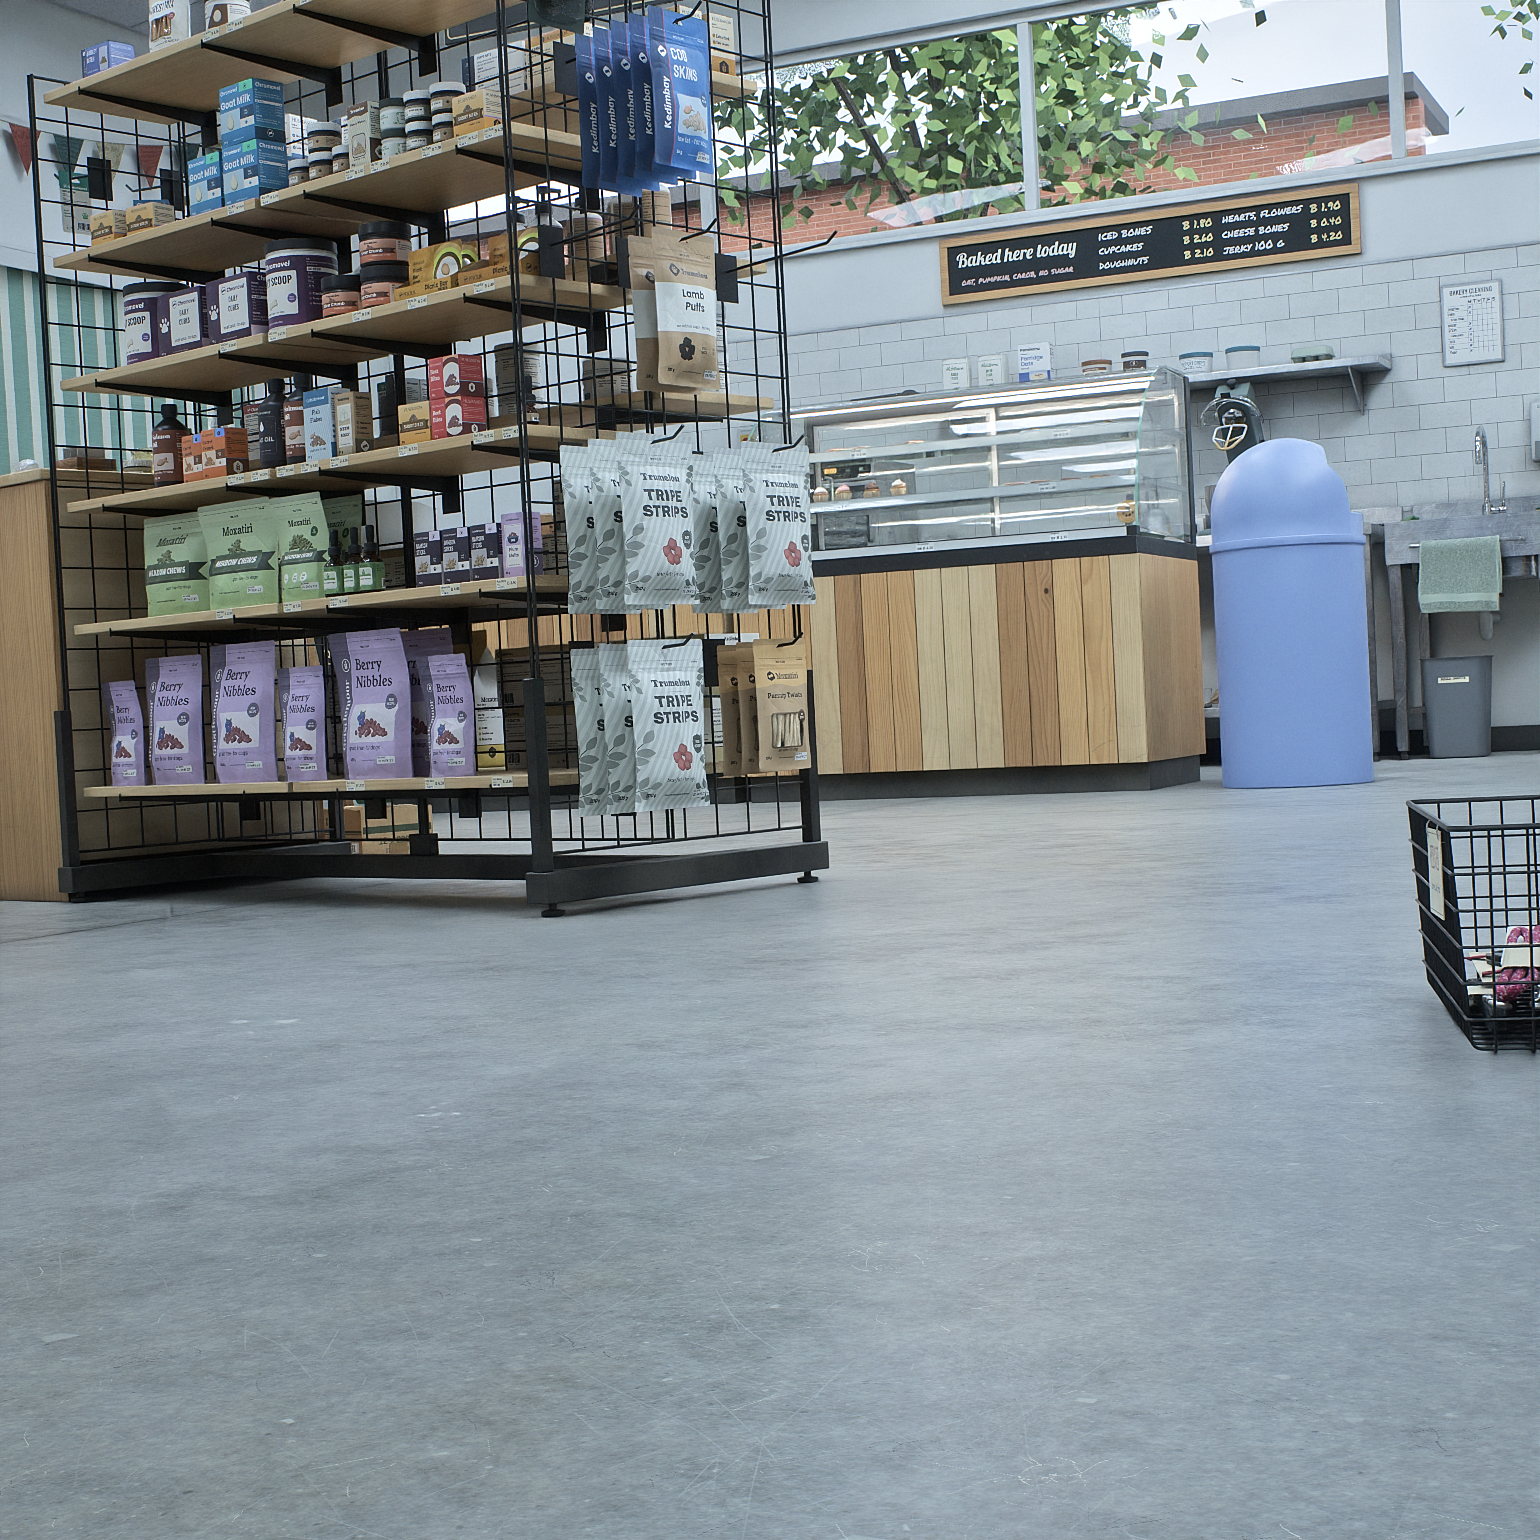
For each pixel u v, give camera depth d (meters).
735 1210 1.492
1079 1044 2.125
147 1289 1.357
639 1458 1.003
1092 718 7.478
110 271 4.740
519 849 5.856
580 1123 1.842
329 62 4.480
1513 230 9.377
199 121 4.782
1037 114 12.965
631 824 6.909
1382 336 9.600
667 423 4.389
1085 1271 1.289
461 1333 1.224
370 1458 1.022
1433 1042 2.033
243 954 3.411
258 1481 0.998
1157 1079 1.912
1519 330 9.376
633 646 3.677
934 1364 1.123
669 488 3.714
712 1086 1.991
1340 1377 1.069
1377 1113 1.714
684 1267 1.345
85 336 10.527
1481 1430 0.984
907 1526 0.904
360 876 4.587
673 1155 1.688
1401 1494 0.912
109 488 4.772
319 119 11.713
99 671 4.752
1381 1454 0.960
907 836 5.570
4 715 4.847
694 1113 1.861
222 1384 1.150
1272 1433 0.994
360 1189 1.621
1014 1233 1.389
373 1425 1.070
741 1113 1.850
